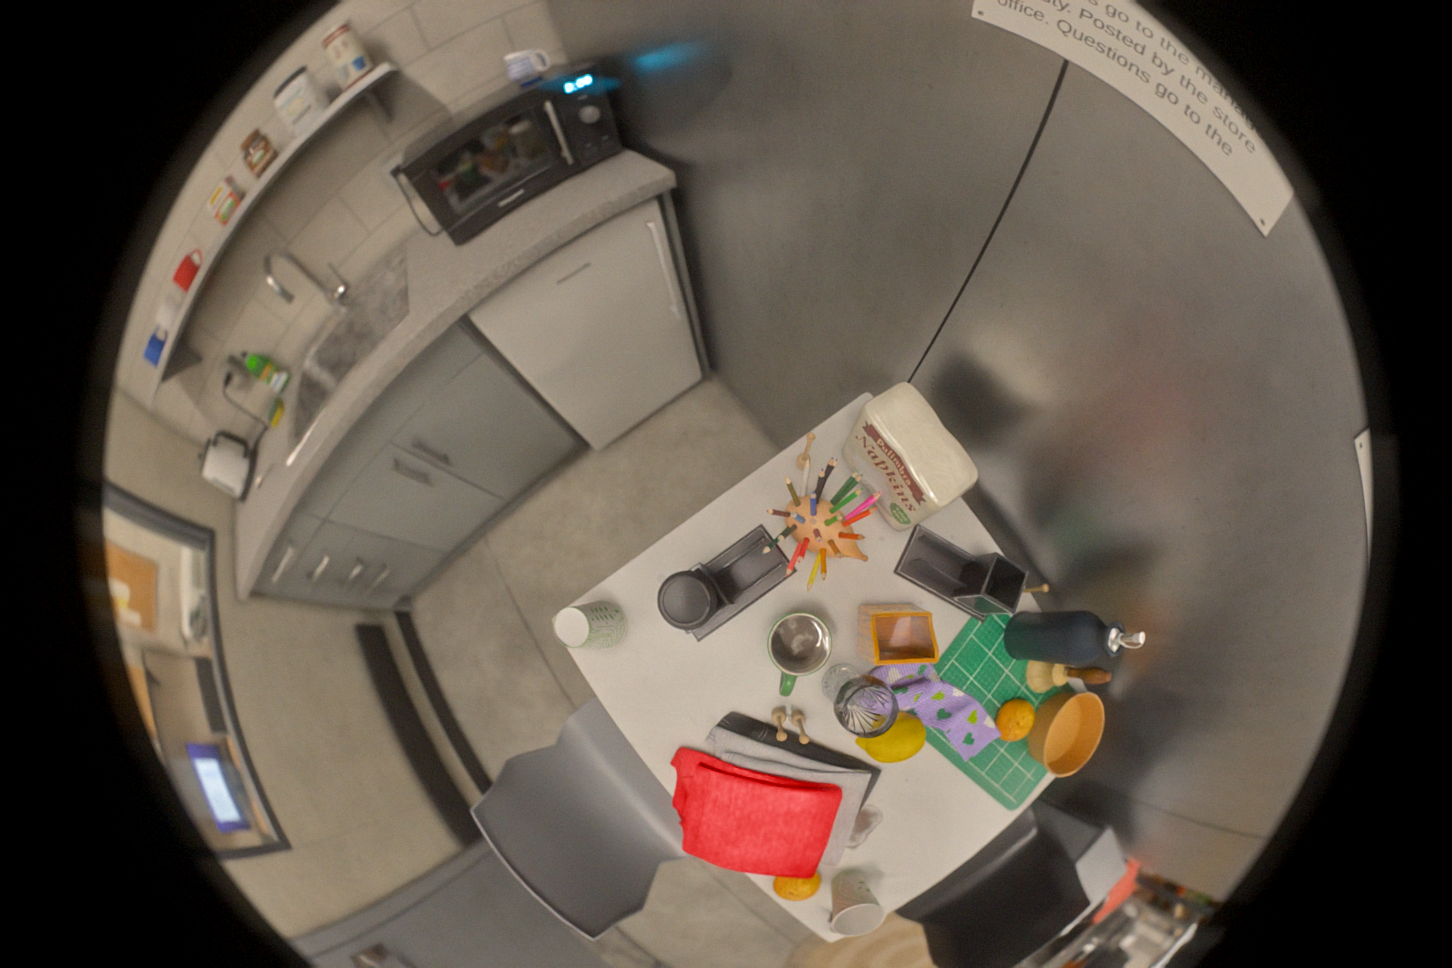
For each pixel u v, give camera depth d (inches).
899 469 17.50
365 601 39.87
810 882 15.25
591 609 18.90
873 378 25.15
